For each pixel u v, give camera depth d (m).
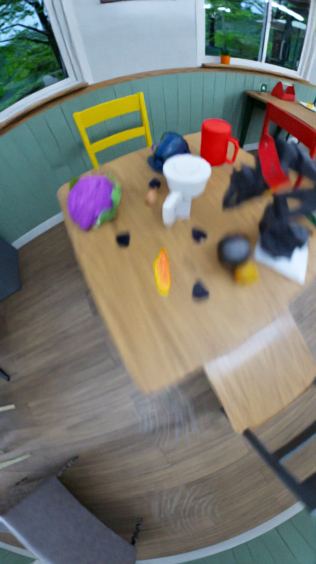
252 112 1.236
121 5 0.276
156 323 0.378
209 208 0.475
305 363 0.544
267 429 0.790
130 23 0.399
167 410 0.916
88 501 0.650
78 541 0.231
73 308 1.196
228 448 0.779
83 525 0.338
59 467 0.767
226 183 0.508
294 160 0.189
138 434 0.868
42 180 1.092
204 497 0.641
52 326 1.159
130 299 0.401
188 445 0.817
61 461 0.789
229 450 0.772
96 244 0.462
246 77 0.878
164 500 0.655
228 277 0.400
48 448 0.826
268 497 0.555
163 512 0.607
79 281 1.266
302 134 0.543
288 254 0.377
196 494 0.659
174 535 0.491
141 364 0.349
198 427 0.858
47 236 1.458
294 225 0.344
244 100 1.096
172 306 0.388
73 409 0.943
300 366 0.544
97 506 0.633
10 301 1.262
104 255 0.448
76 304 1.204
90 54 0.515
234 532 0.441
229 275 0.401
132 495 0.682
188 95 0.965
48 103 0.670
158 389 0.328
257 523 0.448
